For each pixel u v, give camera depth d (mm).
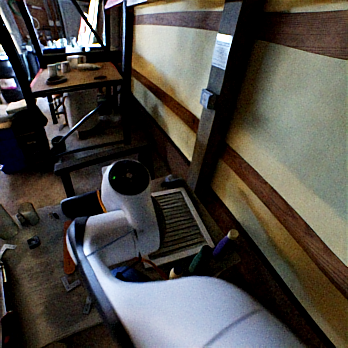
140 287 173
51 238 694
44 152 1878
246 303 136
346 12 511
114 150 1271
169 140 2135
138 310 147
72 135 2657
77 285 580
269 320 119
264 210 1117
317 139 715
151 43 1941
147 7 1793
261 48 819
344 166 632
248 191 1214
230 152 1280
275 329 110
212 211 1676
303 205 854
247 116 1062
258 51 842
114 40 2551
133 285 178
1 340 436
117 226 300
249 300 142
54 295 539
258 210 1165
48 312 498
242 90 1034
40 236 689
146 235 311
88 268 210
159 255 709
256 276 1292
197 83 1407
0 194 1683
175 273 591
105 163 2275
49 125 2821
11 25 3712
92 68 2120
